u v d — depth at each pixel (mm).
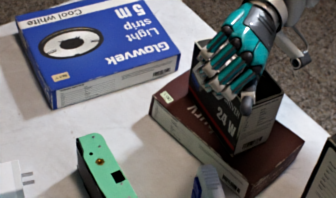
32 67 808
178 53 803
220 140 693
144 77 802
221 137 688
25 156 702
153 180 696
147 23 841
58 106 757
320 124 1822
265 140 695
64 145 719
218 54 442
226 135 673
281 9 475
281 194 700
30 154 704
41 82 769
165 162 716
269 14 475
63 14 837
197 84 704
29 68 806
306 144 760
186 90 749
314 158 745
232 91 446
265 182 683
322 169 600
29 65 810
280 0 475
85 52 785
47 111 755
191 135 707
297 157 743
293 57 529
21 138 720
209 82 446
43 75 747
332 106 1883
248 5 474
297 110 802
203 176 625
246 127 642
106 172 623
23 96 769
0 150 704
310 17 2205
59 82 742
